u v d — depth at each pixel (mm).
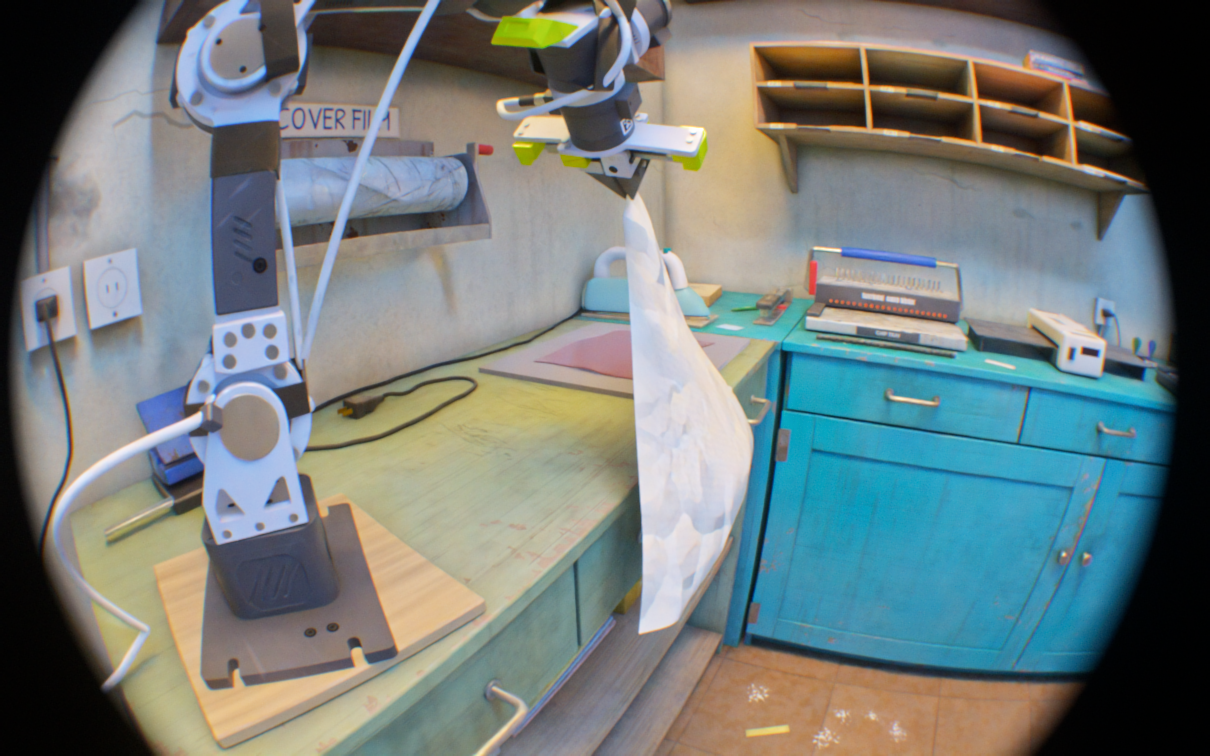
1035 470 745
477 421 621
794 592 1095
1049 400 708
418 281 803
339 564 316
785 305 1302
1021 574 789
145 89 347
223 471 227
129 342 406
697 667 1066
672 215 1585
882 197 1251
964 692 867
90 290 333
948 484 862
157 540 330
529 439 572
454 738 291
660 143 389
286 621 253
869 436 928
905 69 982
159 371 447
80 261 331
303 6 193
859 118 1211
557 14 315
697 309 1112
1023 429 750
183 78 172
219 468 225
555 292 1139
